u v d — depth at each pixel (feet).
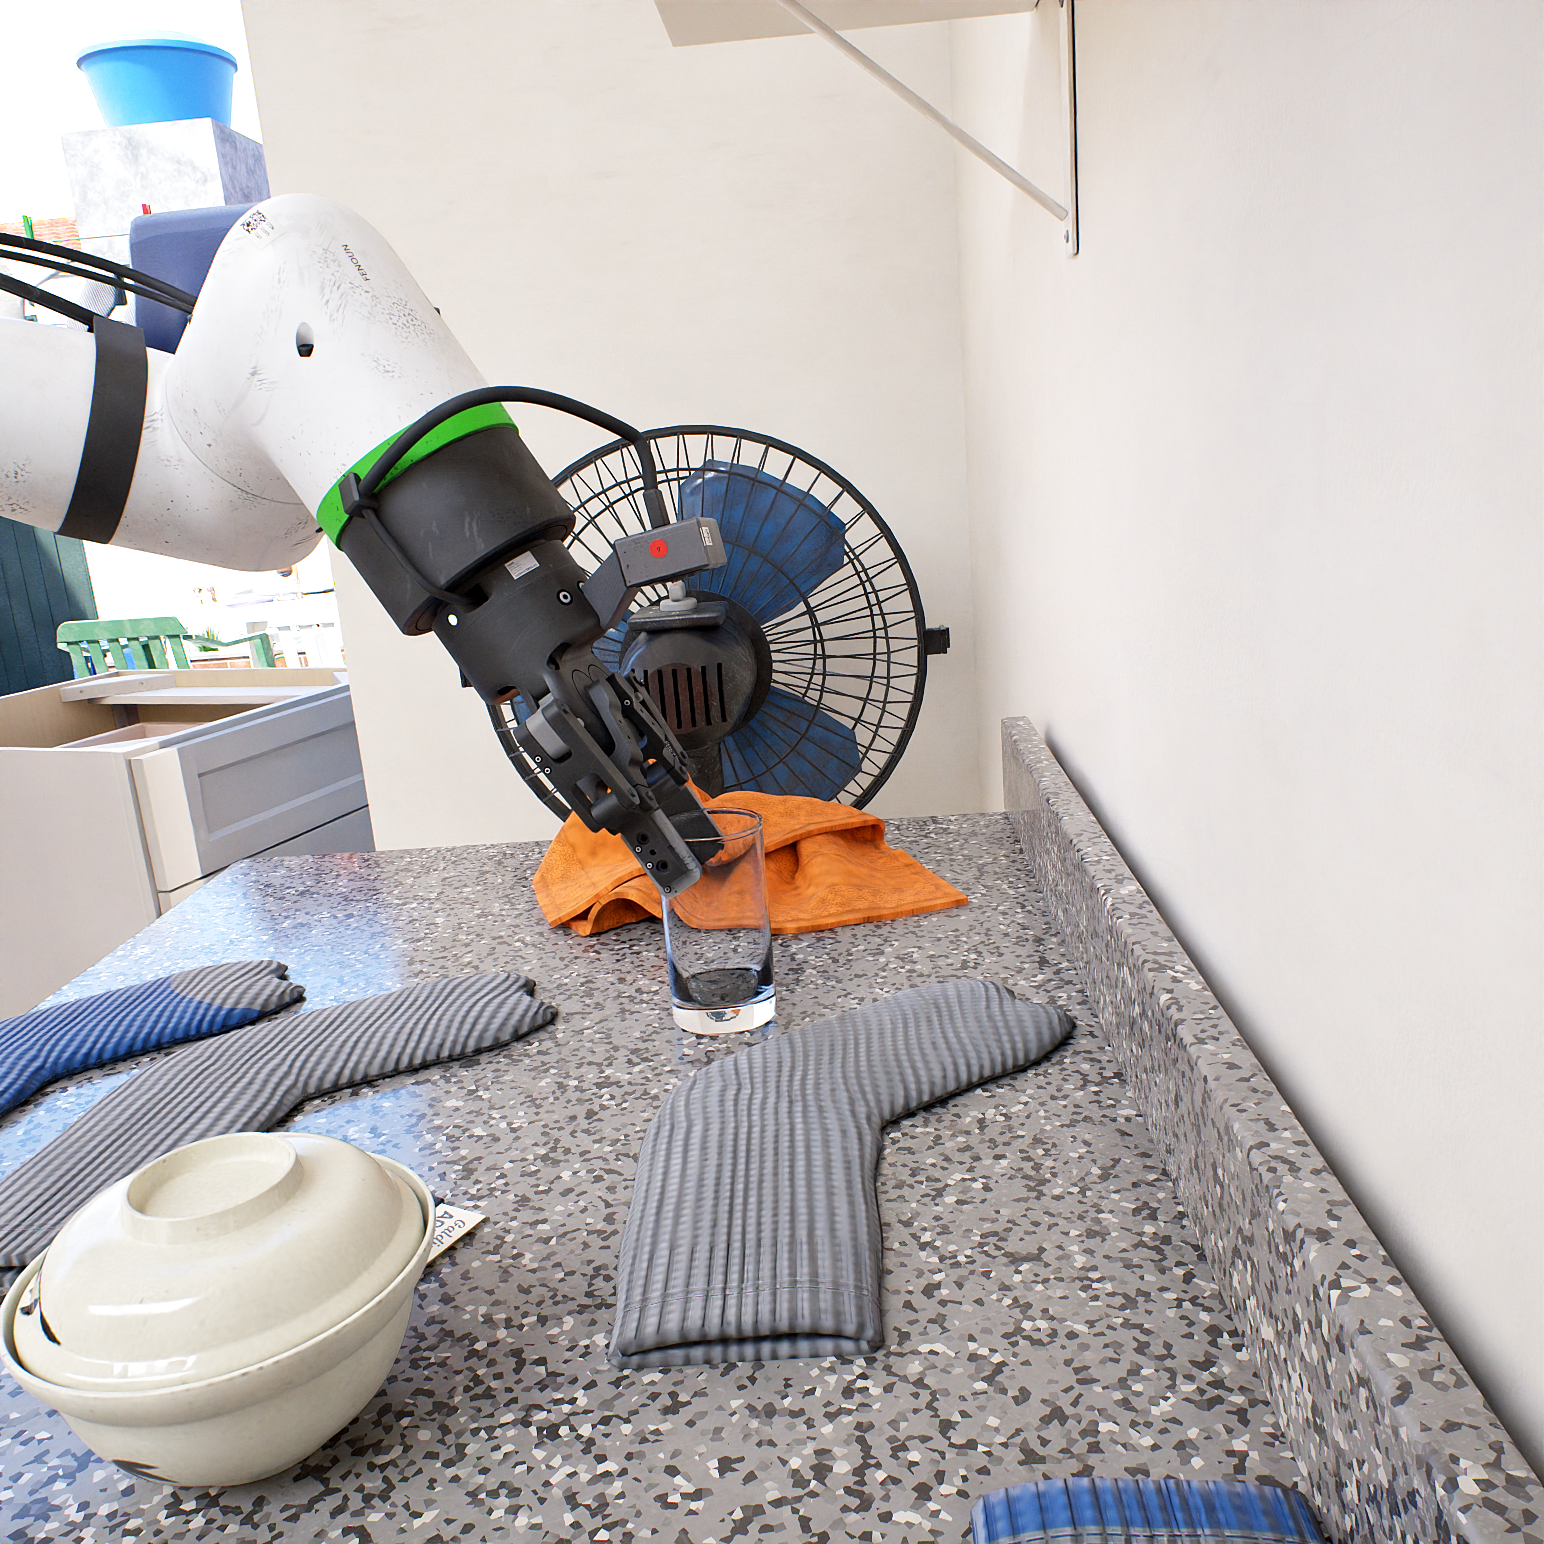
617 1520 1.176
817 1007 2.192
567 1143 1.825
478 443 1.971
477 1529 1.179
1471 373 0.932
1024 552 3.293
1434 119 0.963
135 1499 1.246
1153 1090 1.673
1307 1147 1.251
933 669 4.816
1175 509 1.780
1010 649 3.709
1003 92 3.138
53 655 24.723
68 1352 1.140
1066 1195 1.610
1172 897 1.944
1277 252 1.314
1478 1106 0.995
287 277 1.905
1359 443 1.139
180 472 2.174
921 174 4.402
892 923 2.535
